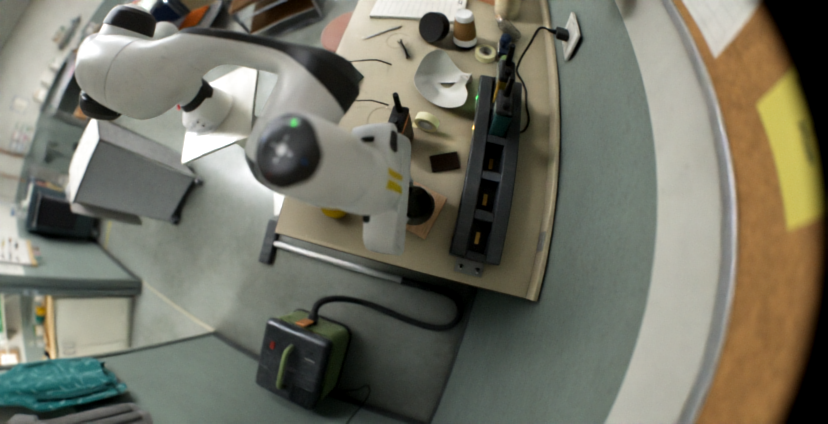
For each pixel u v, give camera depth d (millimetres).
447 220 551
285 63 259
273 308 1481
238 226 1621
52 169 2538
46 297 1112
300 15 1780
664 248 146
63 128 2537
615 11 189
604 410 161
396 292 1306
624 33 185
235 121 776
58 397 386
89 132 1025
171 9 2006
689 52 75
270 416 952
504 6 515
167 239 1828
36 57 1492
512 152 473
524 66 535
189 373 1026
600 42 257
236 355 1386
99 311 1526
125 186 1261
